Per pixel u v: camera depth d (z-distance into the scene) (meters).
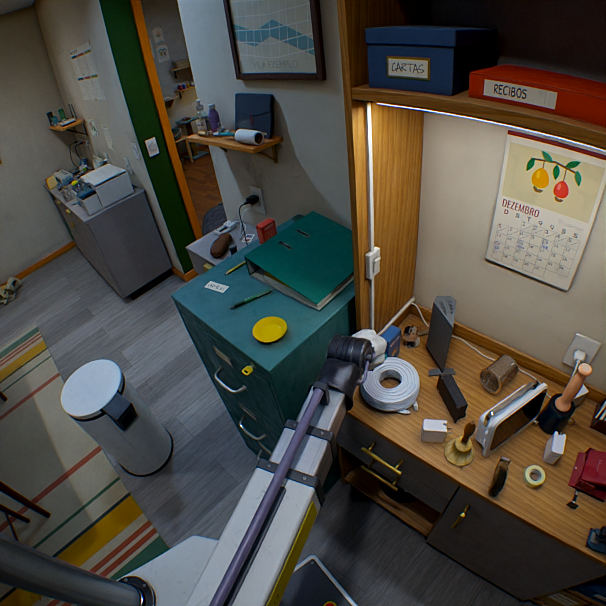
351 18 0.559
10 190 2.846
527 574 0.885
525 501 0.764
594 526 0.675
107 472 1.662
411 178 0.941
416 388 1.000
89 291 2.920
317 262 1.090
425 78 0.552
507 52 0.642
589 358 0.890
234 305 1.027
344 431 1.143
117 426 1.394
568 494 0.753
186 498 1.566
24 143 2.785
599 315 0.819
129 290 2.682
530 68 0.579
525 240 0.862
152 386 2.103
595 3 0.469
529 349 1.038
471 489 0.815
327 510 1.498
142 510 1.513
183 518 1.488
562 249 0.802
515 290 0.970
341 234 1.187
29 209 3.067
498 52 0.654
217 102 1.389
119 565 1.295
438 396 1.036
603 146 0.409
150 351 2.328
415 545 1.338
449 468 0.865
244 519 0.437
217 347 1.054
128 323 2.559
